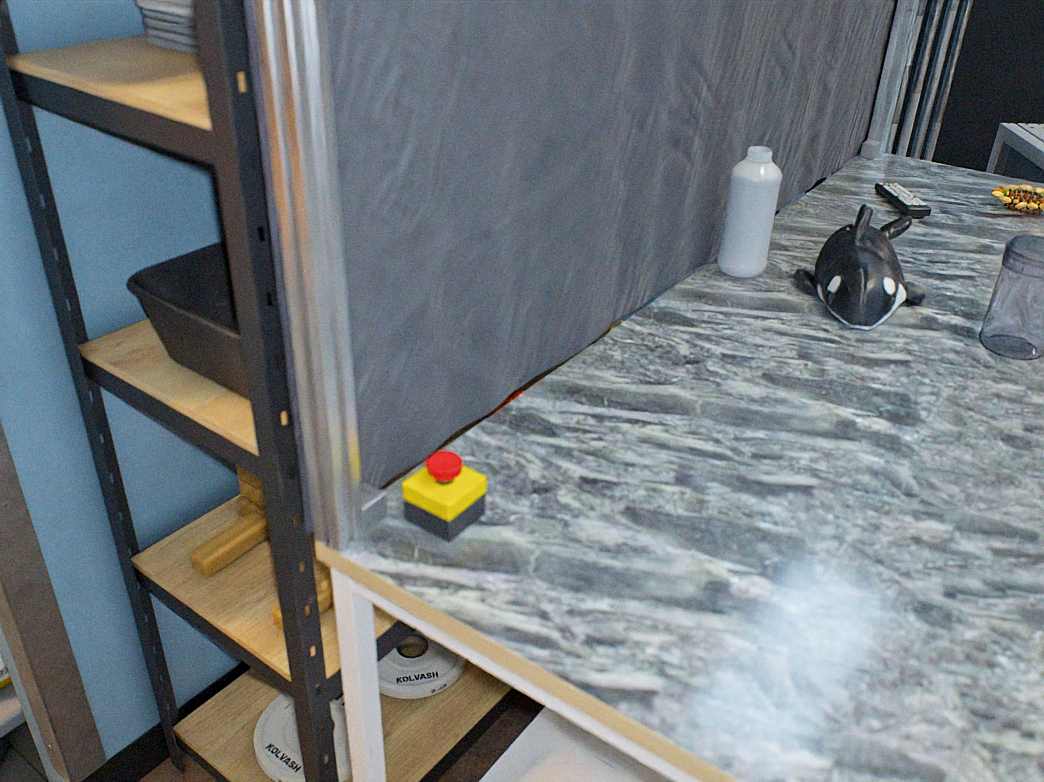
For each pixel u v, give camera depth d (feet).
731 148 5.447
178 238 4.783
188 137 3.192
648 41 4.299
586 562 3.372
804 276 5.397
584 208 4.287
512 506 3.636
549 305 4.355
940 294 5.388
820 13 5.922
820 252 5.393
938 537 3.538
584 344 4.720
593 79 3.991
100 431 4.716
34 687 5.058
